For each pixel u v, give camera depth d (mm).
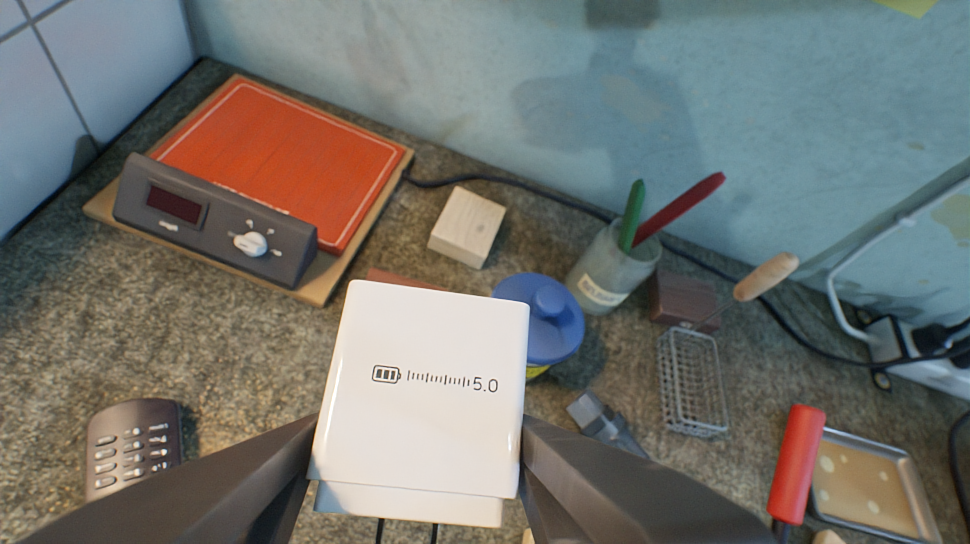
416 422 119
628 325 503
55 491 304
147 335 364
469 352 128
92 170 419
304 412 368
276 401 367
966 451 551
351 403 119
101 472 298
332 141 497
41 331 346
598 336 485
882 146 460
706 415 465
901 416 550
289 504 111
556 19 427
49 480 306
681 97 460
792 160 489
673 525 72
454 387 124
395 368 123
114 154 433
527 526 373
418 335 128
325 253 432
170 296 383
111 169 425
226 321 386
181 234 388
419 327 128
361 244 459
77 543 65
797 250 581
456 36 457
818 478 470
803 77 424
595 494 85
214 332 379
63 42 369
